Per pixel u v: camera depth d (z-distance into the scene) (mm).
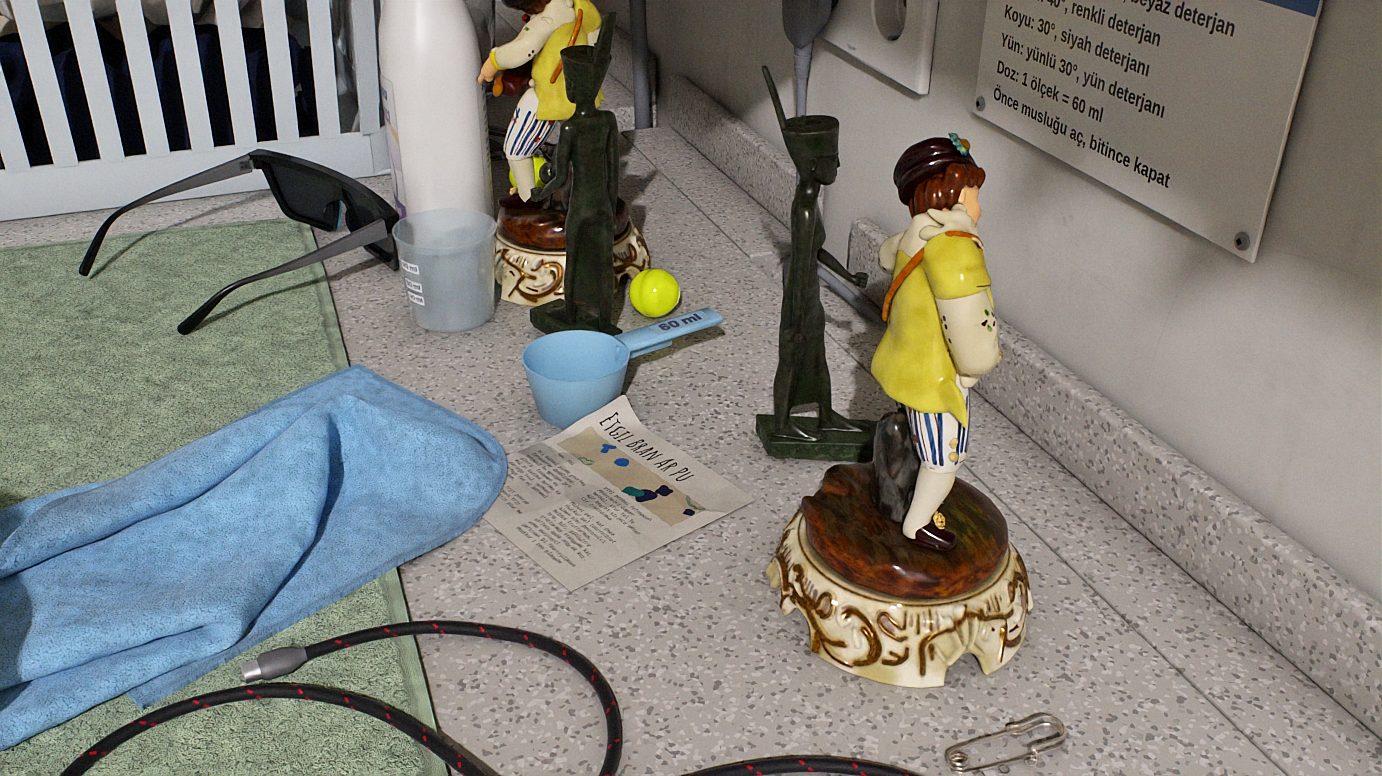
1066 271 644
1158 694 509
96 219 910
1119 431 602
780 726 490
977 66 686
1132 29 562
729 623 542
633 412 678
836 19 808
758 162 942
